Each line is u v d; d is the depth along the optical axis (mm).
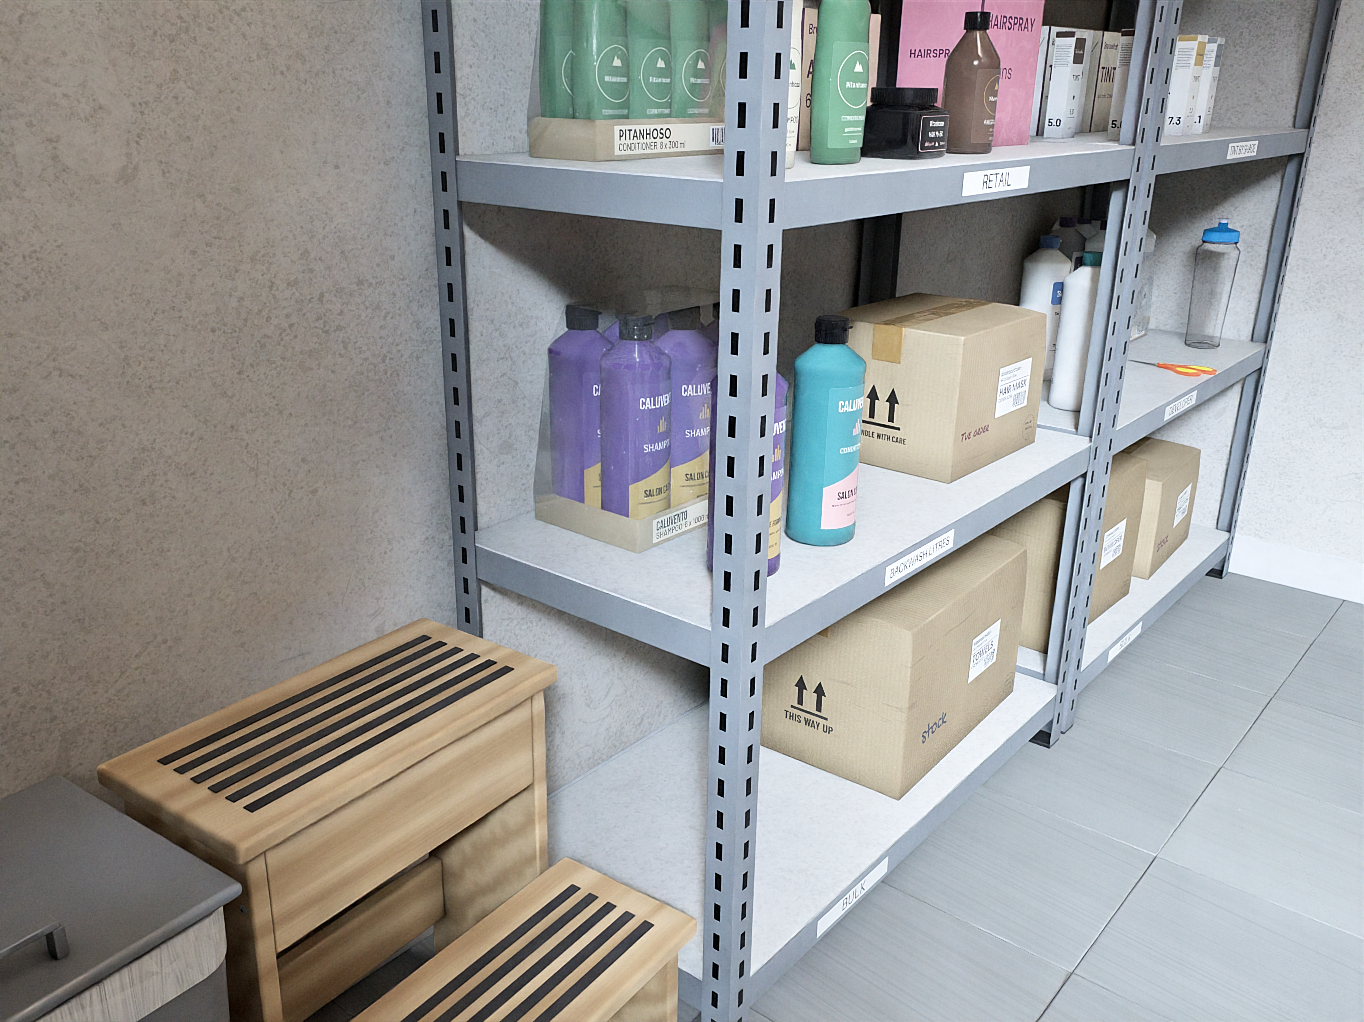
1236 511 2593
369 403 1257
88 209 992
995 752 1758
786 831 1556
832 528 1353
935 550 1427
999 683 1857
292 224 1139
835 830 1561
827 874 1474
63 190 974
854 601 1294
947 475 1581
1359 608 2508
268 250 1126
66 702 1075
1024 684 1950
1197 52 1944
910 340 1565
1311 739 2000
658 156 1265
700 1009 1312
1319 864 1680
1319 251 2417
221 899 848
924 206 1213
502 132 1314
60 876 865
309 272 1165
